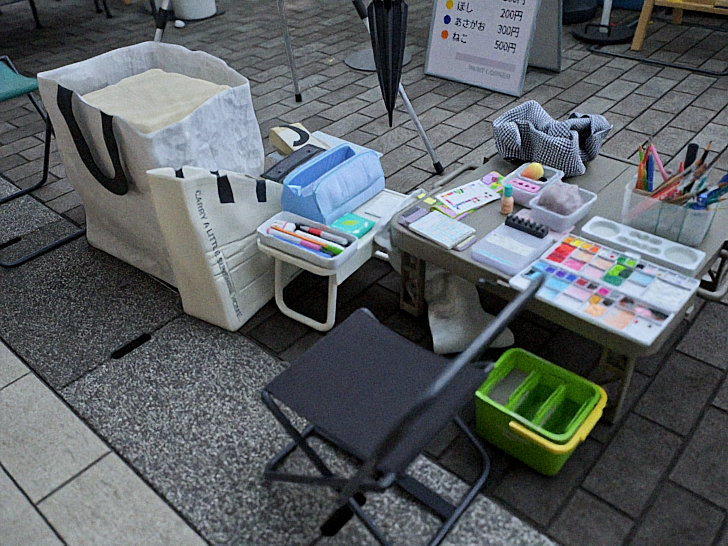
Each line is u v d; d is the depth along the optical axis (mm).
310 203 1291
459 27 2363
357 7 1630
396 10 1527
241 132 1488
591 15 2959
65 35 3193
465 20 2339
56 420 1180
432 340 1303
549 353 1258
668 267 1092
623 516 975
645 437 1087
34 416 1190
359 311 1056
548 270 1096
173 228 1258
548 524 971
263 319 1381
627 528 957
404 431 657
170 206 1231
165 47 1614
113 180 1416
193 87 1473
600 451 1072
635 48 2606
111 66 1547
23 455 1119
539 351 1267
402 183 1829
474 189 1315
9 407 1211
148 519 1007
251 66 2691
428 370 962
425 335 1318
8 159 2080
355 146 1666
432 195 1327
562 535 953
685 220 1140
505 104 2245
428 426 861
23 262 1590
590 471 1039
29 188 1887
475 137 2045
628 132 2021
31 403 1216
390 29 1553
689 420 1111
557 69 2453
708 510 974
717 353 1236
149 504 1029
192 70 1617
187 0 3227
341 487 857
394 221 1247
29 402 1219
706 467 1035
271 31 3080
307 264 1223
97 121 1366
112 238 1591
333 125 2171
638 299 1016
